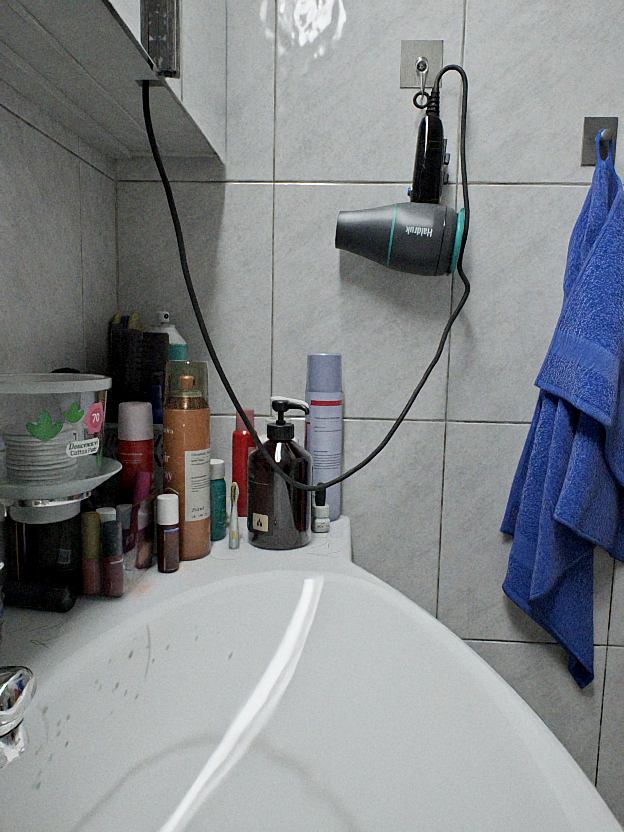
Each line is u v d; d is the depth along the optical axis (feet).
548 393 2.801
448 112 2.793
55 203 2.328
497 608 3.062
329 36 2.780
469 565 3.043
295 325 2.945
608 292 2.614
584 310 2.651
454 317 2.672
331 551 2.464
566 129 2.776
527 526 2.868
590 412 2.537
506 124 2.786
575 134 2.776
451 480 2.996
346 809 1.512
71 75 1.980
